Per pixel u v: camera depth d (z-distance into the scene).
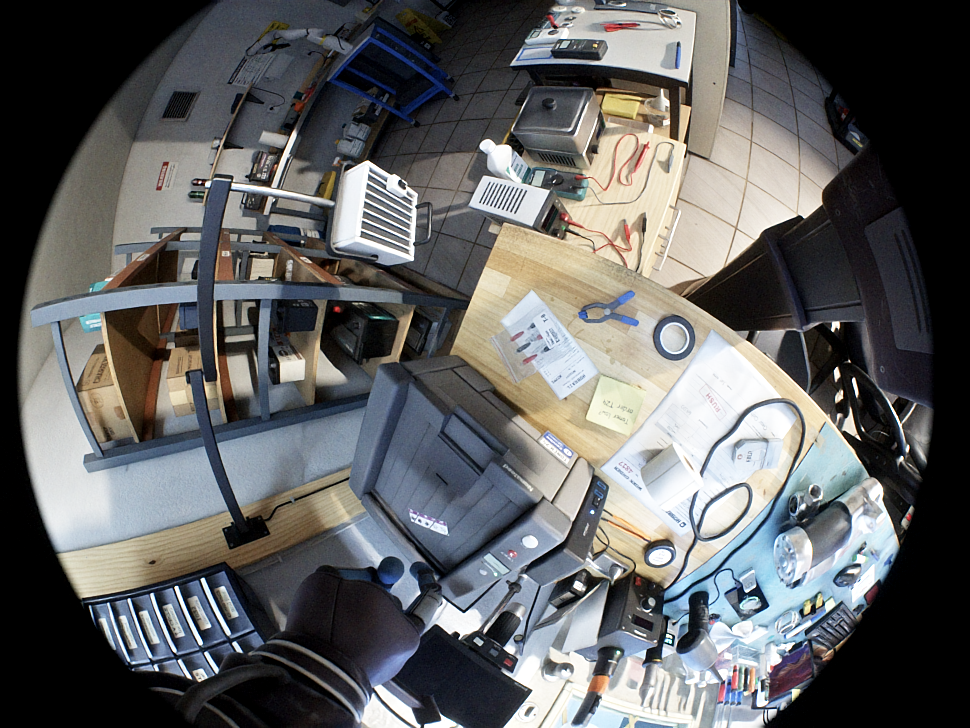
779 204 0.431
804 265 0.096
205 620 0.106
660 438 0.320
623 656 0.206
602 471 0.376
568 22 0.191
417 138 1.504
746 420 0.237
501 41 0.908
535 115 0.384
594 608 0.327
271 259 1.030
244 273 0.889
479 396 0.406
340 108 1.430
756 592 0.165
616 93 0.492
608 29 0.159
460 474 0.327
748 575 0.190
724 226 0.654
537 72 0.342
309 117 1.038
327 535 0.495
